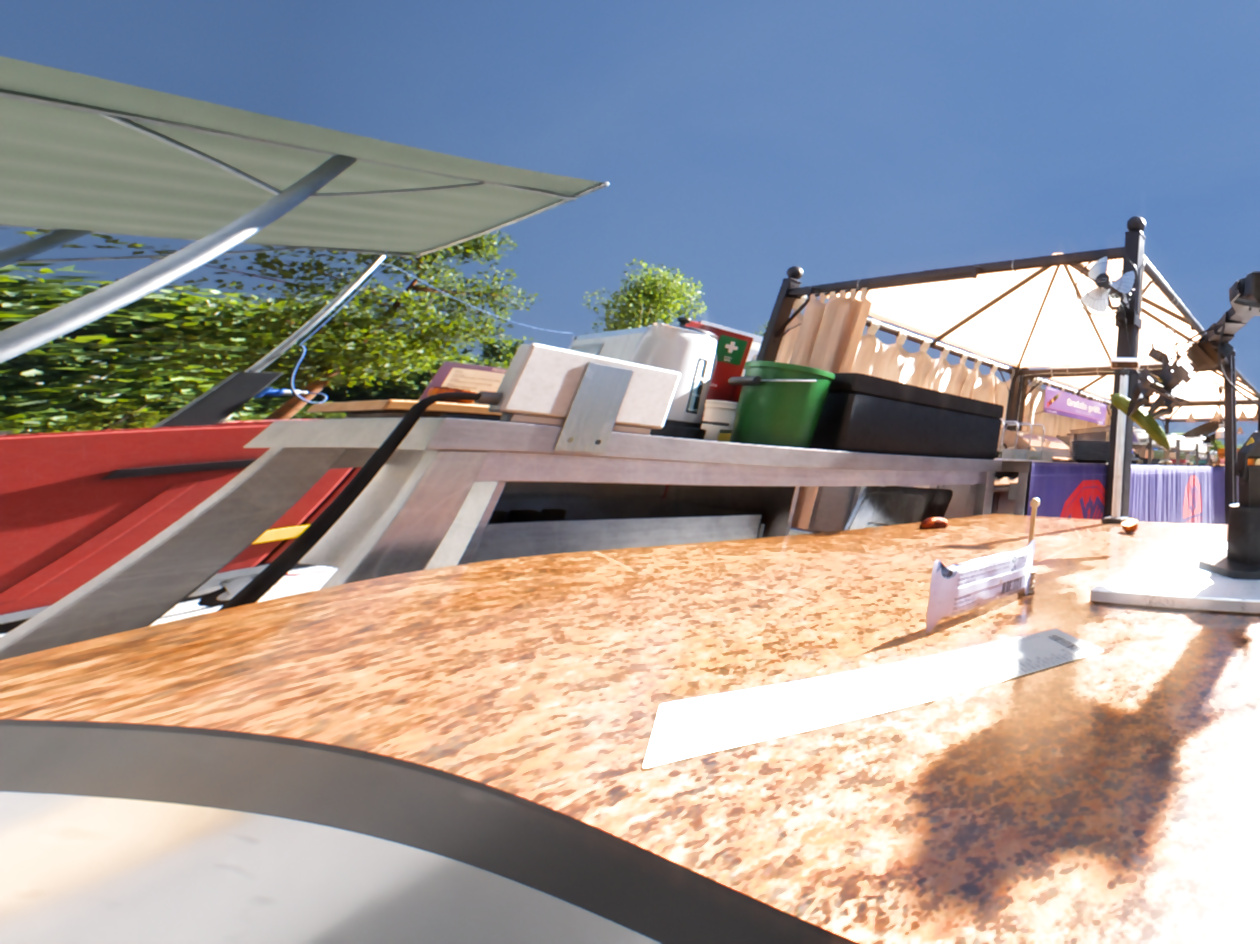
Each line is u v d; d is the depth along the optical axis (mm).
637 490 938
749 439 840
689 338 787
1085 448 2260
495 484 488
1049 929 120
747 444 786
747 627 337
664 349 751
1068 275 4669
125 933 171
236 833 178
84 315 1648
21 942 180
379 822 154
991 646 350
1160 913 128
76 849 193
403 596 316
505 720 183
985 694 272
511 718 185
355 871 159
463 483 449
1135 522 1039
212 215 2615
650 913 122
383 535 402
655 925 120
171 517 1778
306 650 246
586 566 433
